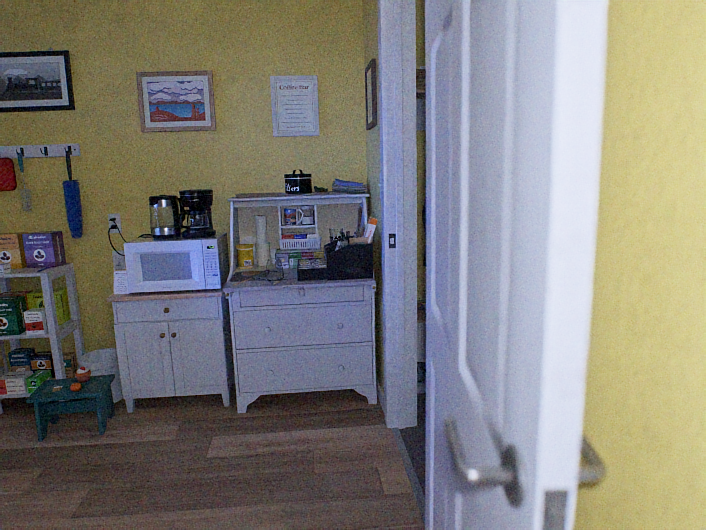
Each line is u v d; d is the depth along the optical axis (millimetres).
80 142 2683
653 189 511
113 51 2616
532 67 418
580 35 356
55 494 1921
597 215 615
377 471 2040
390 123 2123
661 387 511
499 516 561
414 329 2311
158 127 2691
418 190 2924
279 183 2835
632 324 556
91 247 2792
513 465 471
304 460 2135
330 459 2137
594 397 638
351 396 2746
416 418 2396
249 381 2552
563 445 417
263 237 2708
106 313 2868
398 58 2067
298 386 2585
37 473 2064
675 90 472
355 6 2701
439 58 998
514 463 471
